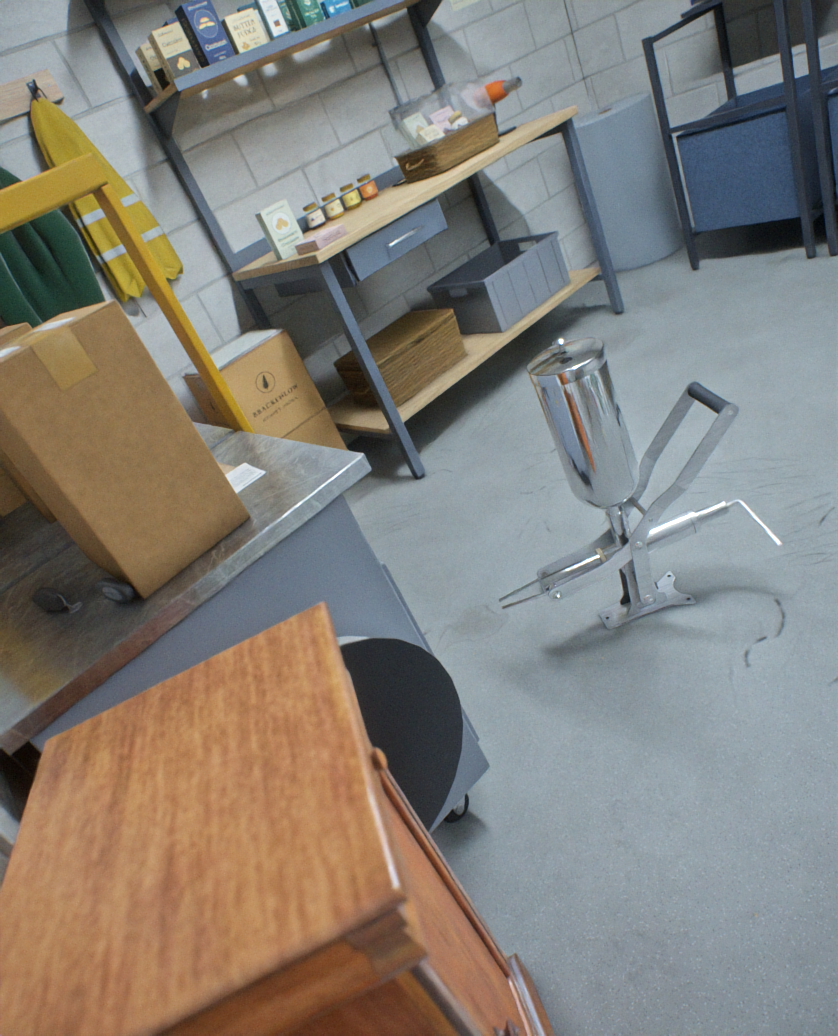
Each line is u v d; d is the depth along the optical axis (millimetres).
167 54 2259
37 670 883
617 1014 1035
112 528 885
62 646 911
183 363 2753
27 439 809
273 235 2424
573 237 3961
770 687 1377
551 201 3813
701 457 1447
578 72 3782
